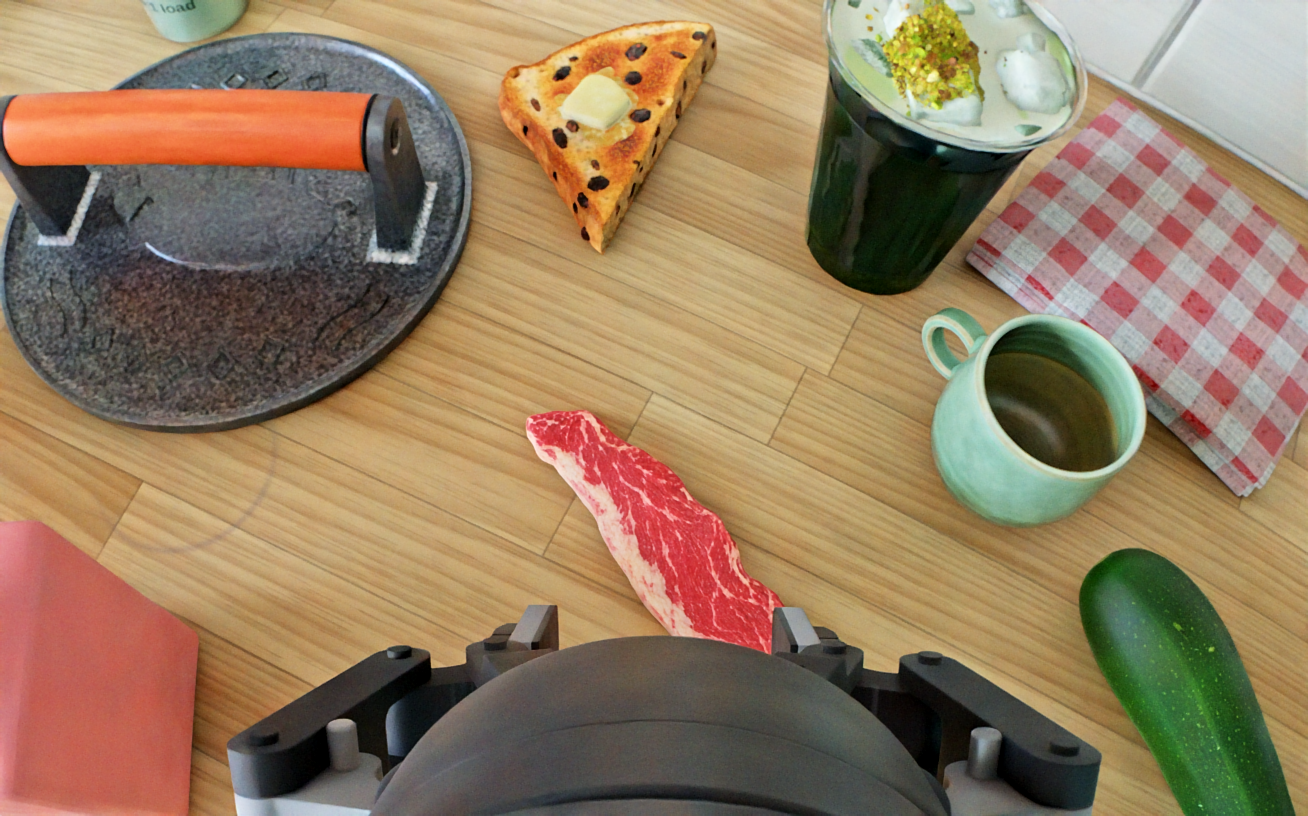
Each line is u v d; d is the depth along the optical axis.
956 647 0.384
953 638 0.384
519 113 0.394
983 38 0.301
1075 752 0.144
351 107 0.326
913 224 0.348
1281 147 0.422
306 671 0.368
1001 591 0.389
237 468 0.380
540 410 0.390
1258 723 0.340
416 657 0.192
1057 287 0.393
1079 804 0.143
